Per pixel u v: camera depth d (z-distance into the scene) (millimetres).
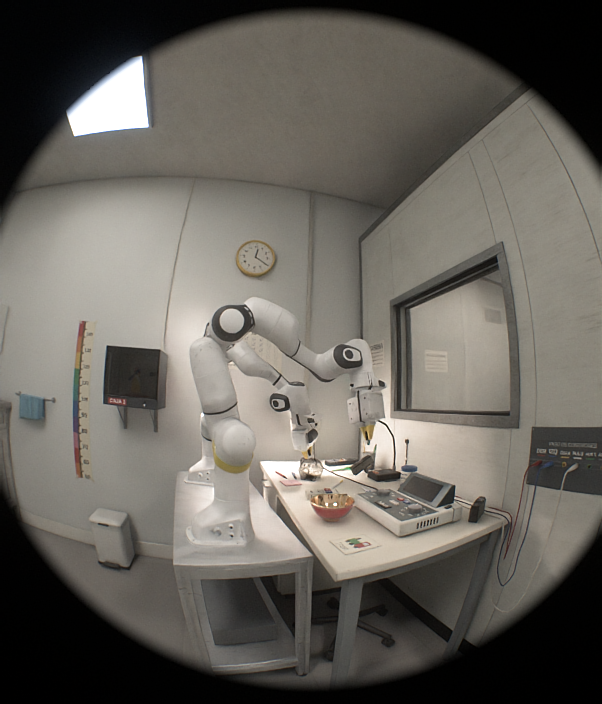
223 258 1848
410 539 676
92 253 1580
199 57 841
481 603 680
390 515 757
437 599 905
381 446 1615
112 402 1320
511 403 817
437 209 1232
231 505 790
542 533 576
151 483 1528
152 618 820
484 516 745
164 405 1591
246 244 1870
